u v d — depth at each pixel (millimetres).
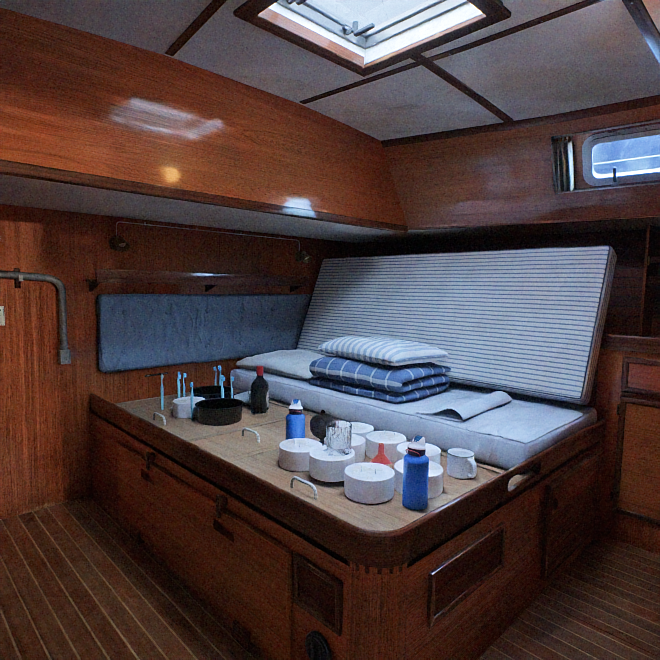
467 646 1356
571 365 2006
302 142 2180
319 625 1209
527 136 2226
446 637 1270
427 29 1576
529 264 2274
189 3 1397
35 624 1521
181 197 1792
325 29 1631
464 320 2416
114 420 2173
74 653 1405
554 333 2093
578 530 1910
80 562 1862
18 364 2185
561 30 1518
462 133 2341
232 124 1924
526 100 2010
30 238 2179
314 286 3326
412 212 2700
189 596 1670
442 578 1226
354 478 1395
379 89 1978
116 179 1626
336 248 3527
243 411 2377
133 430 2018
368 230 2843
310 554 1220
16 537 2036
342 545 1133
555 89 1904
